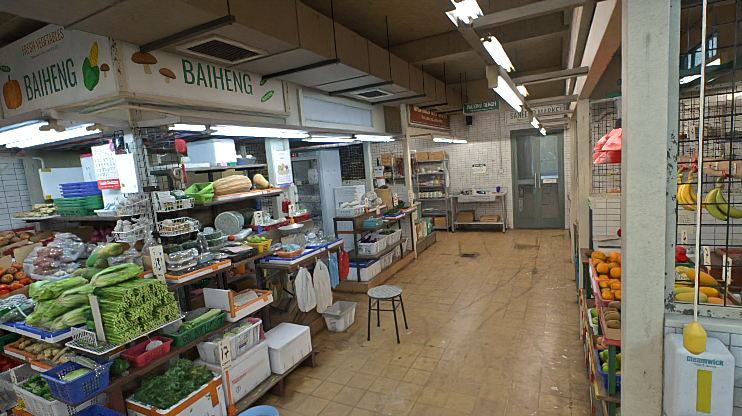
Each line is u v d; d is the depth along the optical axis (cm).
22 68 298.7
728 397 78.7
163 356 225.8
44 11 196.1
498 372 292.5
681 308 90.9
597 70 192.2
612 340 175.9
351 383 293.9
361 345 354.1
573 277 491.2
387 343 353.8
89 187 295.9
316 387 292.3
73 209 293.7
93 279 204.1
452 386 279.5
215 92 314.6
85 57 258.4
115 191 289.0
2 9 190.3
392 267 560.2
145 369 213.5
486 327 369.9
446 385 281.3
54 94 283.3
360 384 291.5
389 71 440.1
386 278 540.4
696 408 81.5
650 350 92.8
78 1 188.5
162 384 215.0
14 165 336.6
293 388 293.5
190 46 259.4
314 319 387.1
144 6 199.7
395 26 457.7
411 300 457.1
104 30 226.5
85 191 294.6
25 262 294.3
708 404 80.3
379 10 405.6
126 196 283.6
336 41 335.4
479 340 345.2
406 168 630.6
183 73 288.0
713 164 181.1
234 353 259.9
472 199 809.7
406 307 436.7
